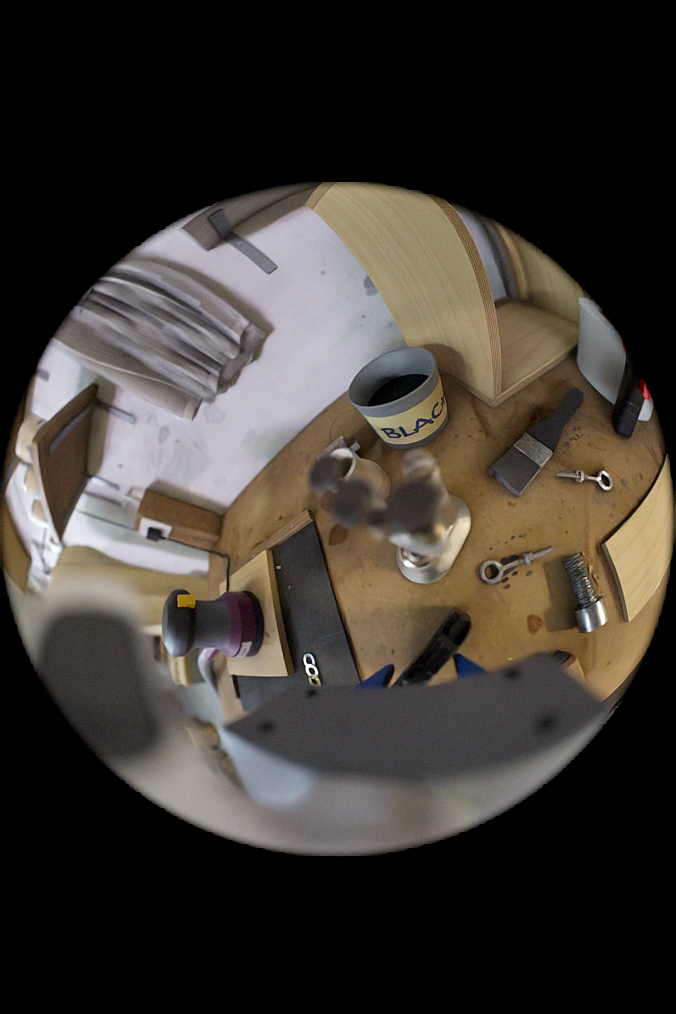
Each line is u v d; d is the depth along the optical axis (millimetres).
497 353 116
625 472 61
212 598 460
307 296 201
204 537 499
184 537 469
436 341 176
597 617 55
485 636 130
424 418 185
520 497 143
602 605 55
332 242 120
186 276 92
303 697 70
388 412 181
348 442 311
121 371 141
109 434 239
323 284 187
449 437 207
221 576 454
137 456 316
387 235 61
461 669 84
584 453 100
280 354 279
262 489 440
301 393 358
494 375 138
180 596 199
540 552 115
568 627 83
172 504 430
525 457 137
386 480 227
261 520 400
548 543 117
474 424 190
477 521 166
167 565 728
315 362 310
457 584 162
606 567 70
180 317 138
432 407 176
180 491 451
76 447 169
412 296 133
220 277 130
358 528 250
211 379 232
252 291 169
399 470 238
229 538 480
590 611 62
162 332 142
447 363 196
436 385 161
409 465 102
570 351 93
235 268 126
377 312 243
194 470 419
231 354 214
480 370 150
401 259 86
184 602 196
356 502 70
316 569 266
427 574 168
